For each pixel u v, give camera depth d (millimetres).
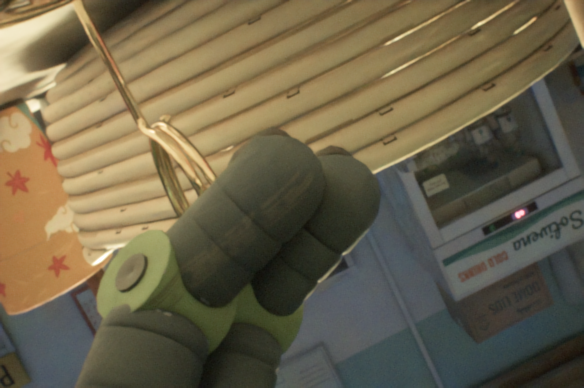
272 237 103
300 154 103
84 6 169
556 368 3310
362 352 3447
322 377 3440
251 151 104
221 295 104
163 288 99
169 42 250
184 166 162
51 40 270
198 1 246
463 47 236
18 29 211
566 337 3540
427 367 3493
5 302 478
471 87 236
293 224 104
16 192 457
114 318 99
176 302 101
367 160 232
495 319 2888
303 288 117
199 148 251
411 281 3412
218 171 249
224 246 101
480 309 2873
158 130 169
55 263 466
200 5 245
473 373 3523
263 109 238
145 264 103
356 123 234
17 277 464
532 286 2887
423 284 3421
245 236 101
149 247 105
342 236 115
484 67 237
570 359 3424
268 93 237
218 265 101
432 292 3432
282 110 236
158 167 191
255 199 101
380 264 3382
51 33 252
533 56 248
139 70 265
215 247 101
